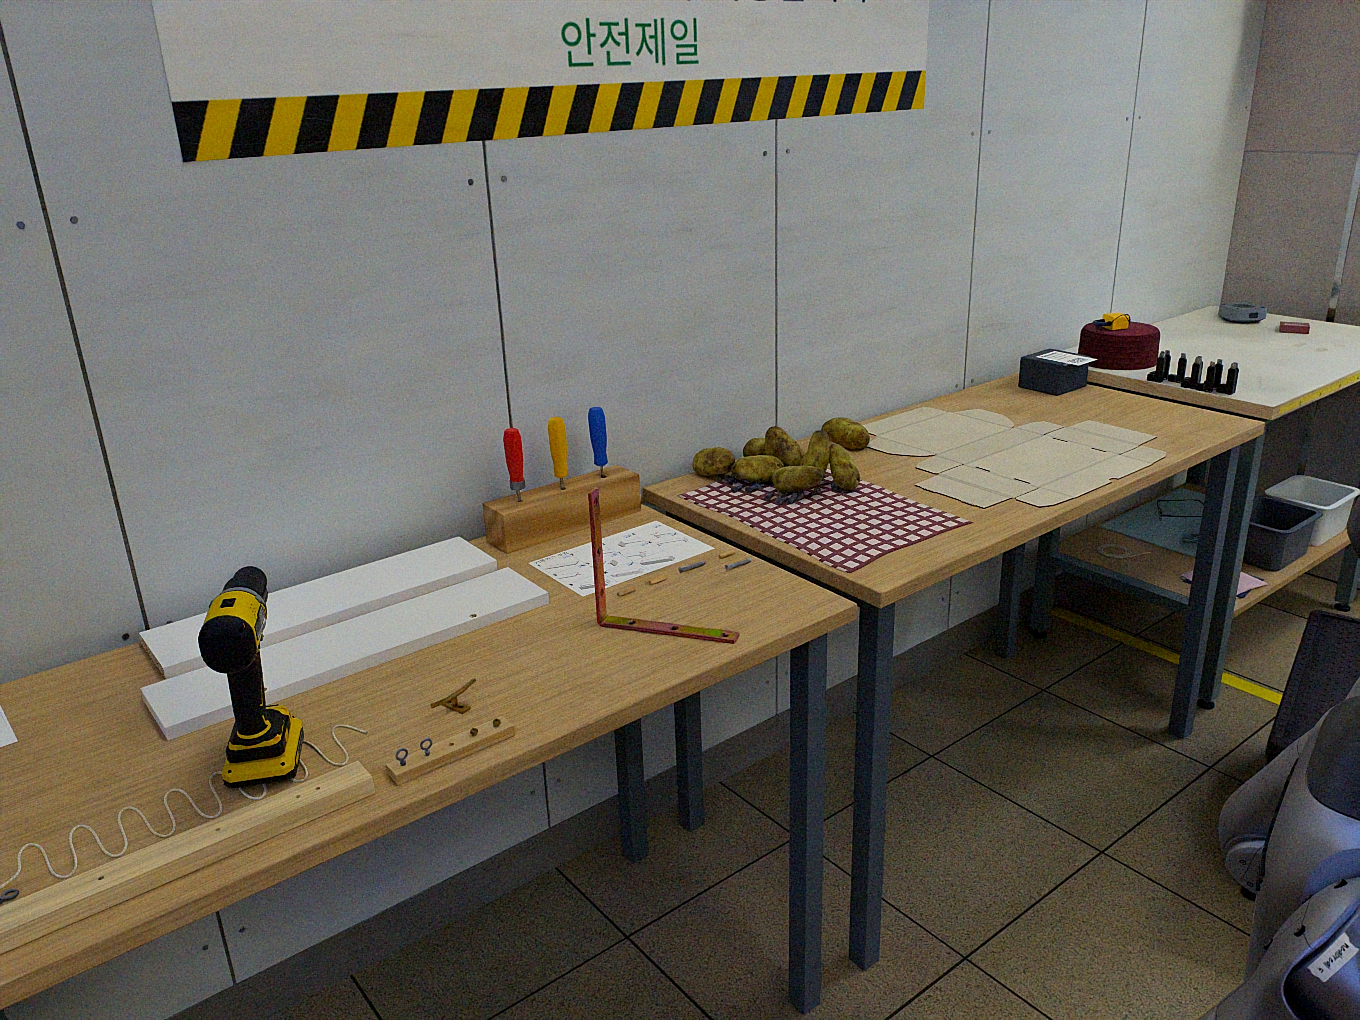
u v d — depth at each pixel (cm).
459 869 206.3
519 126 171.9
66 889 103.3
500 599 158.6
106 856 110.9
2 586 143.8
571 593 163.7
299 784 117.6
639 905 210.7
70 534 147.3
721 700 239.9
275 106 148.5
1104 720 264.2
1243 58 302.6
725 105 195.8
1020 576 285.3
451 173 167.0
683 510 195.8
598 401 196.4
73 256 138.5
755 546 181.7
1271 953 54.2
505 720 129.4
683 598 160.9
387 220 162.8
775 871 218.4
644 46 182.0
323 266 158.7
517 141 172.4
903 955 196.7
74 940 100.1
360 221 160.3
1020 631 306.7
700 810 230.3
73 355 141.6
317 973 192.0
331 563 172.5
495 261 176.3
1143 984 188.8
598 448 187.2
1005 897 209.5
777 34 198.7
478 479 185.2
